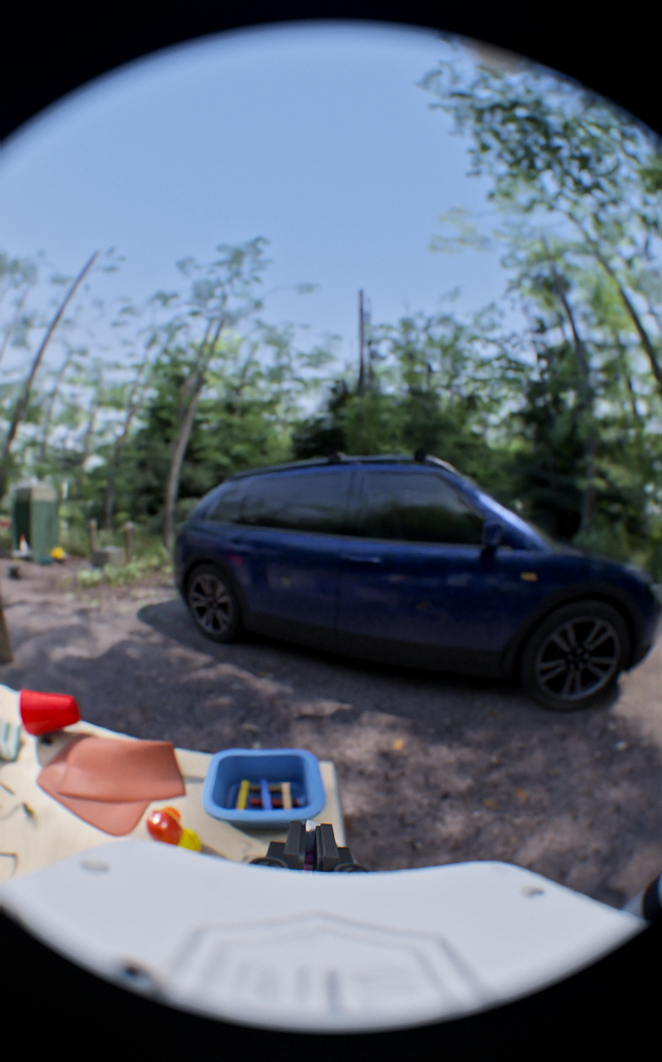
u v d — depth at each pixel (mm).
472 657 1466
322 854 58
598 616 1152
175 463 6715
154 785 295
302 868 53
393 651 1677
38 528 4760
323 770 400
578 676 1195
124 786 264
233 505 2373
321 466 2207
